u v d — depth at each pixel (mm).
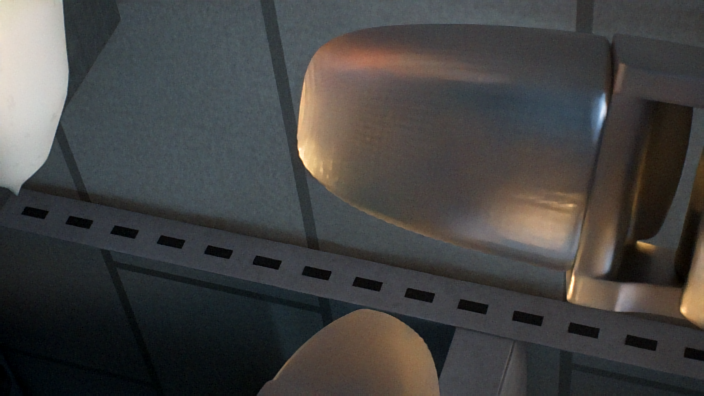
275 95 889
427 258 974
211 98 914
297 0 812
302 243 1014
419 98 132
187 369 1238
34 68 619
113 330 1228
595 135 129
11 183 670
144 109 950
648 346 904
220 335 1167
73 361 1306
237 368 1203
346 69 136
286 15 826
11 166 652
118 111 962
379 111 134
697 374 886
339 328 134
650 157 142
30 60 614
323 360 125
